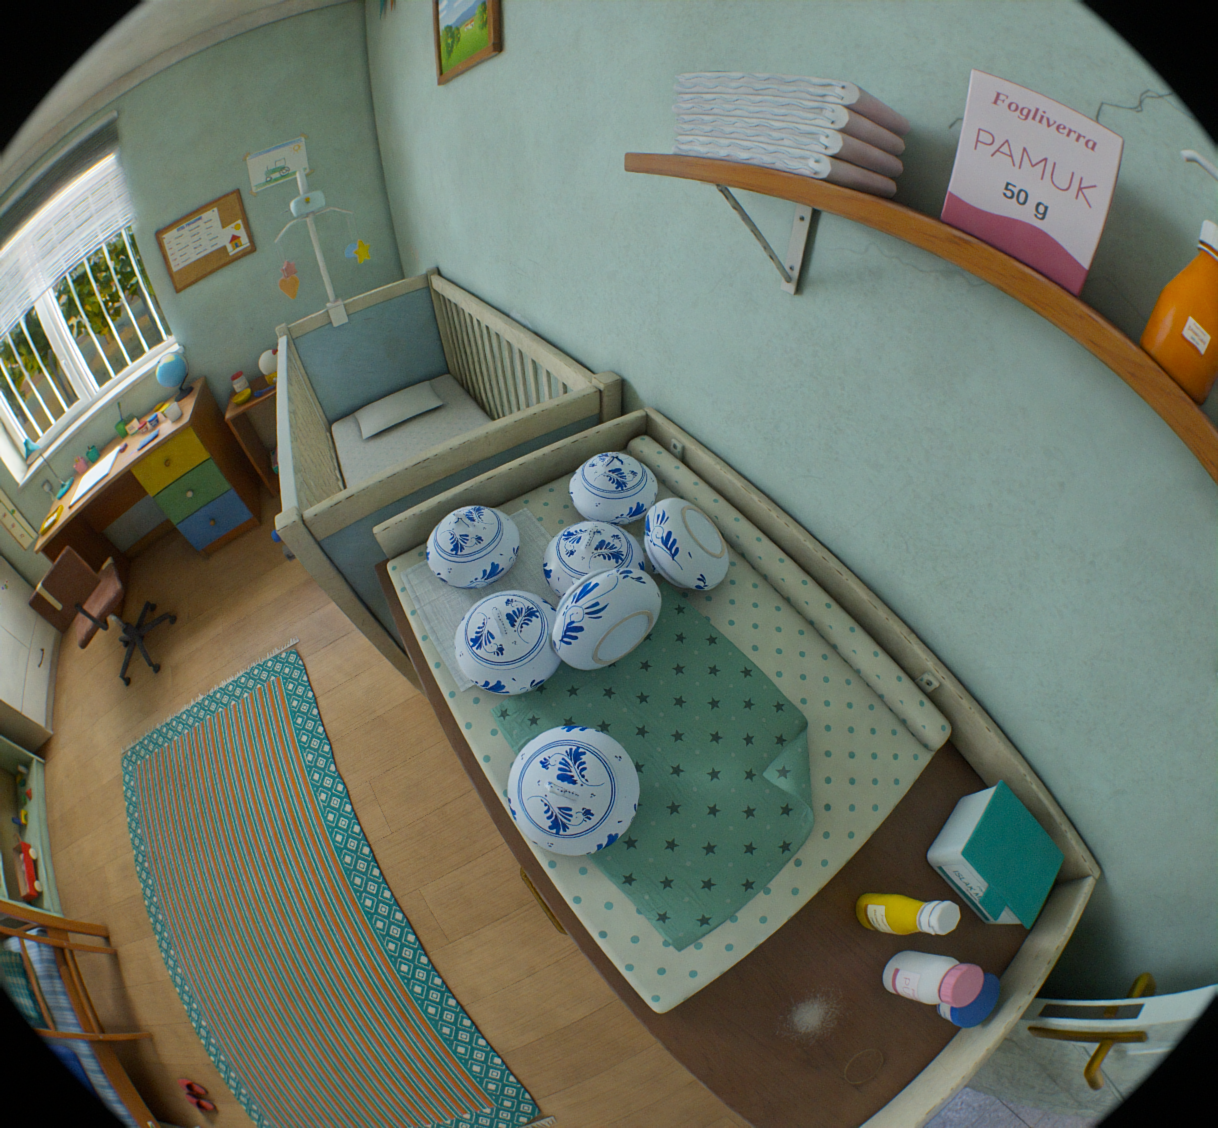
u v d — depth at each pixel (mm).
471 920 955
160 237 858
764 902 348
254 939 775
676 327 593
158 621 1394
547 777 362
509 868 1058
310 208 720
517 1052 705
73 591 850
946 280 259
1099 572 238
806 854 375
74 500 975
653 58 300
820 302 385
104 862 717
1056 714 315
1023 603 329
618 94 379
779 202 344
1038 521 286
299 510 591
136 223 711
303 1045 572
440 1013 756
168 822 935
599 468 605
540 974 869
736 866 373
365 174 1338
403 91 800
